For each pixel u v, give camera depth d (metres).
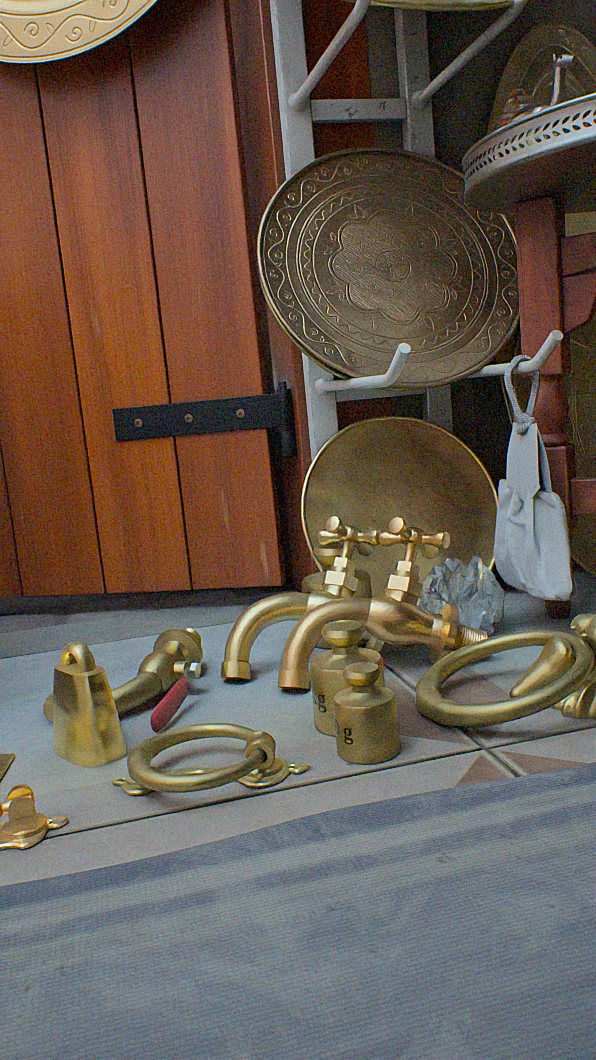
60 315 0.948
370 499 0.877
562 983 0.324
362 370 0.775
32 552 1.007
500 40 0.895
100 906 0.403
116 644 0.864
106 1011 0.332
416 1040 0.303
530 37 0.899
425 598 0.860
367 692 0.541
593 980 0.324
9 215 0.940
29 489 0.993
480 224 0.849
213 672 0.745
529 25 0.900
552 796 0.465
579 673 0.558
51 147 0.917
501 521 0.786
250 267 0.894
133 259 0.919
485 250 0.842
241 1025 0.318
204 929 0.378
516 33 0.898
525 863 0.405
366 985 0.333
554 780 0.483
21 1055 0.314
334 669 0.575
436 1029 0.307
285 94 0.828
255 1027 0.316
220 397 0.925
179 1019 0.324
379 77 0.870
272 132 0.851
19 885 0.428
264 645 0.811
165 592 1.081
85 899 0.410
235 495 0.940
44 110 0.911
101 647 0.858
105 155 0.906
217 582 0.963
